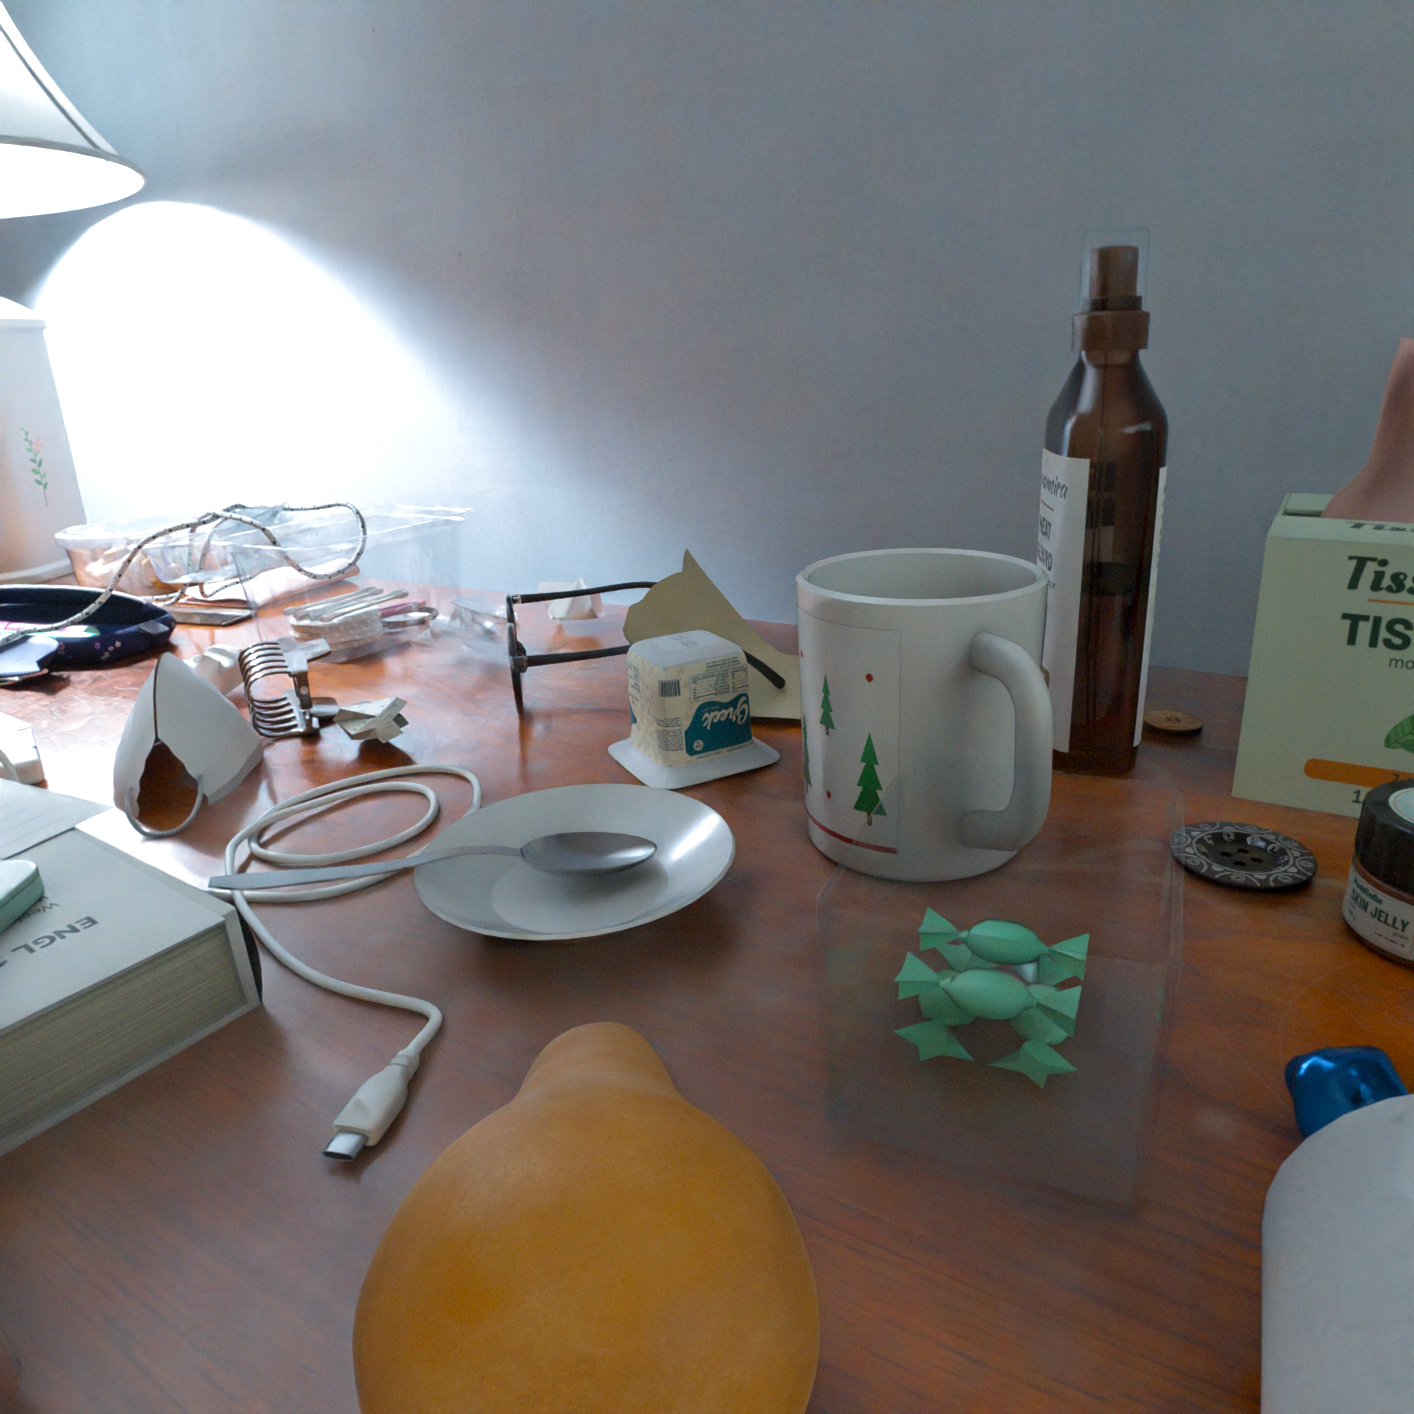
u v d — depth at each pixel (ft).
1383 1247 0.413
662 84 2.190
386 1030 0.877
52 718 1.754
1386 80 1.518
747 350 2.290
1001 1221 0.651
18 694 1.907
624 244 2.374
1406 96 1.510
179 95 3.058
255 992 0.914
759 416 2.328
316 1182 0.711
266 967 0.978
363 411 3.044
